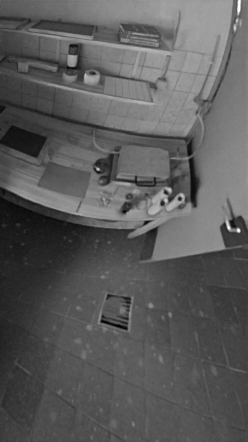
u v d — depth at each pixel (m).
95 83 0.991
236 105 0.333
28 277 0.390
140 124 1.052
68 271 0.389
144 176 0.621
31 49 1.361
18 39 1.393
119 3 0.946
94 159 0.928
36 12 1.250
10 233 0.904
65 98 1.336
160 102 0.934
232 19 0.482
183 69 0.800
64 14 1.150
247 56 0.313
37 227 0.949
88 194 0.695
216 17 0.585
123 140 1.019
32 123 1.328
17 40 1.401
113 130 1.188
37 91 1.456
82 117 1.305
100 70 1.127
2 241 0.818
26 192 0.773
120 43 0.794
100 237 0.680
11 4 1.331
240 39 0.407
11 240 0.828
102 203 0.610
